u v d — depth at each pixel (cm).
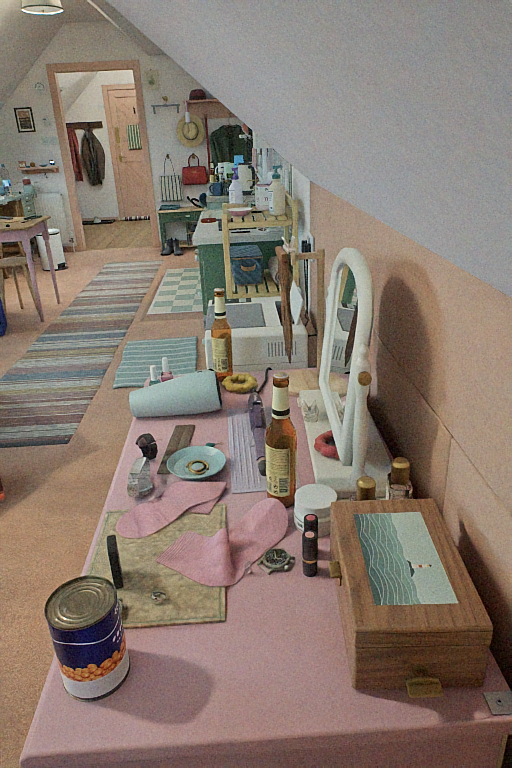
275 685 61.9
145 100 667.5
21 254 628.2
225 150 688.4
